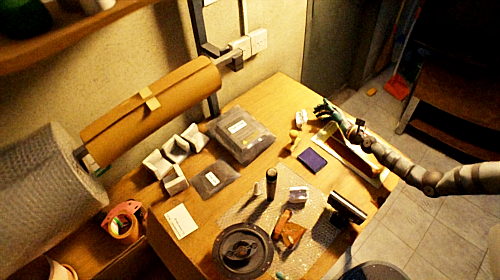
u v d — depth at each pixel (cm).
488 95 149.9
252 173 88.1
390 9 172.5
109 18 35.2
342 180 83.9
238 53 69.7
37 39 32.1
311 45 146.8
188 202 83.1
